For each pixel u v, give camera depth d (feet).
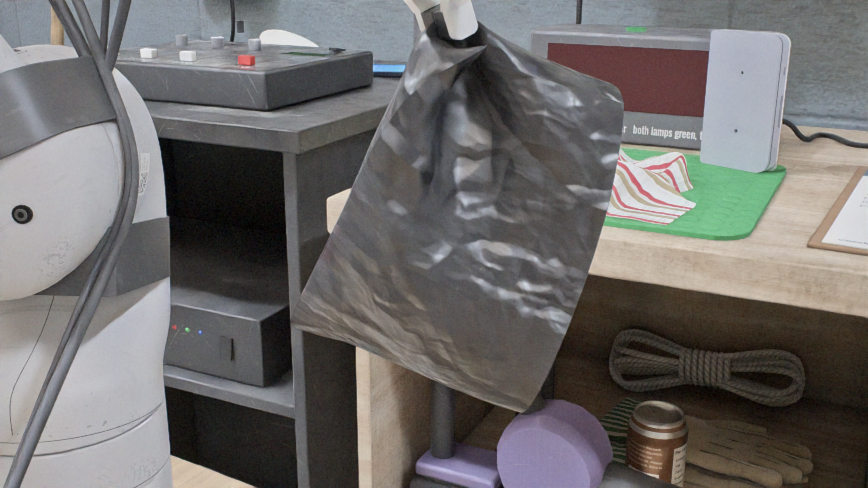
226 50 3.995
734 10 4.137
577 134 1.793
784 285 2.374
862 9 3.917
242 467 6.102
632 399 4.189
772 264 2.373
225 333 3.705
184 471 2.286
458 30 1.733
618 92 1.848
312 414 3.543
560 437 3.087
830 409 4.270
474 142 1.840
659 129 3.630
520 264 1.860
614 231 2.594
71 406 1.271
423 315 1.838
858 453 3.903
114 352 1.337
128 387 1.327
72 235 1.158
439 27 1.754
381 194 1.753
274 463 5.966
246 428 5.991
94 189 1.171
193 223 4.845
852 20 3.945
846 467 3.799
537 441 3.130
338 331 1.977
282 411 3.596
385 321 1.878
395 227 1.766
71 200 1.144
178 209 5.740
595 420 3.206
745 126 3.189
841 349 4.260
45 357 1.310
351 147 3.533
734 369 4.262
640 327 4.659
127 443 1.341
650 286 4.578
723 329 4.476
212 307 3.739
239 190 5.492
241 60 3.518
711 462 3.704
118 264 1.254
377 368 3.196
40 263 1.153
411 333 1.871
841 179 3.178
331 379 3.635
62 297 1.388
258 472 6.050
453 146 1.838
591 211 1.827
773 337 4.382
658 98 3.597
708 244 2.486
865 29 3.933
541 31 3.735
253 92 3.413
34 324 1.358
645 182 2.820
